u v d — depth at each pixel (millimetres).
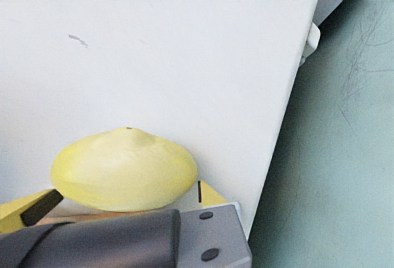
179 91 148
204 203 110
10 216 71
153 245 53
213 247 69
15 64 95
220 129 175
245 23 182
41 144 103
